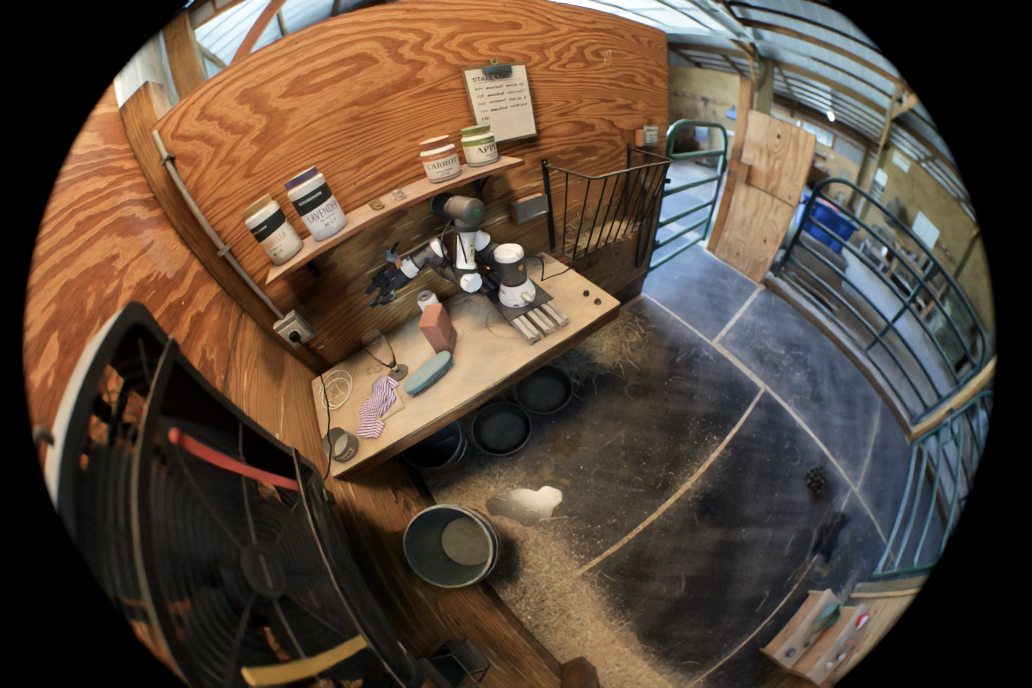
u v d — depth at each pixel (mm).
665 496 1194
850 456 850
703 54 2478
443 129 626
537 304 937
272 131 363
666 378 1622
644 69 678
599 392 1654
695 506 1112
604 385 1677
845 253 2071
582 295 998
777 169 1157
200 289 457
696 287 2056
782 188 1224
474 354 909
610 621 813
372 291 839
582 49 546
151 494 66
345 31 249
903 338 623
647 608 815
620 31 494
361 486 825
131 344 109
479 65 493
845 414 1043
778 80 1802
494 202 908
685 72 2807
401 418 801
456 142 678
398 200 616
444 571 712
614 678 539
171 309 321
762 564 745
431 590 653
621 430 1481
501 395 1749
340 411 847
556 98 690
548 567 1078
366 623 225
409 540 722
